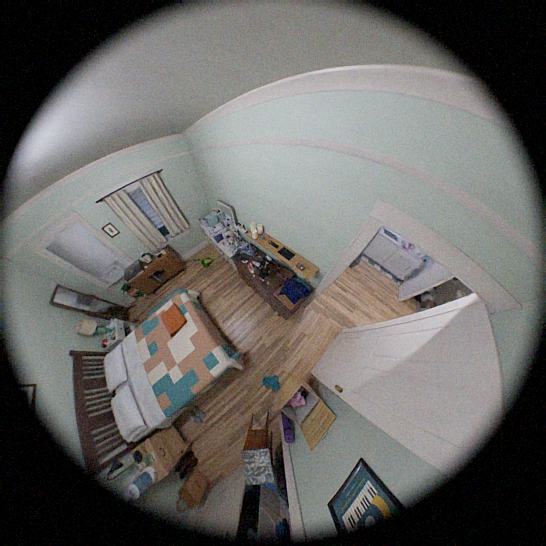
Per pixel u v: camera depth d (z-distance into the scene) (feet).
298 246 4.184
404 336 2.125
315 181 2.272
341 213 2.337
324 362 4.747
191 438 2.644
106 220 3.615
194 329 4.668
